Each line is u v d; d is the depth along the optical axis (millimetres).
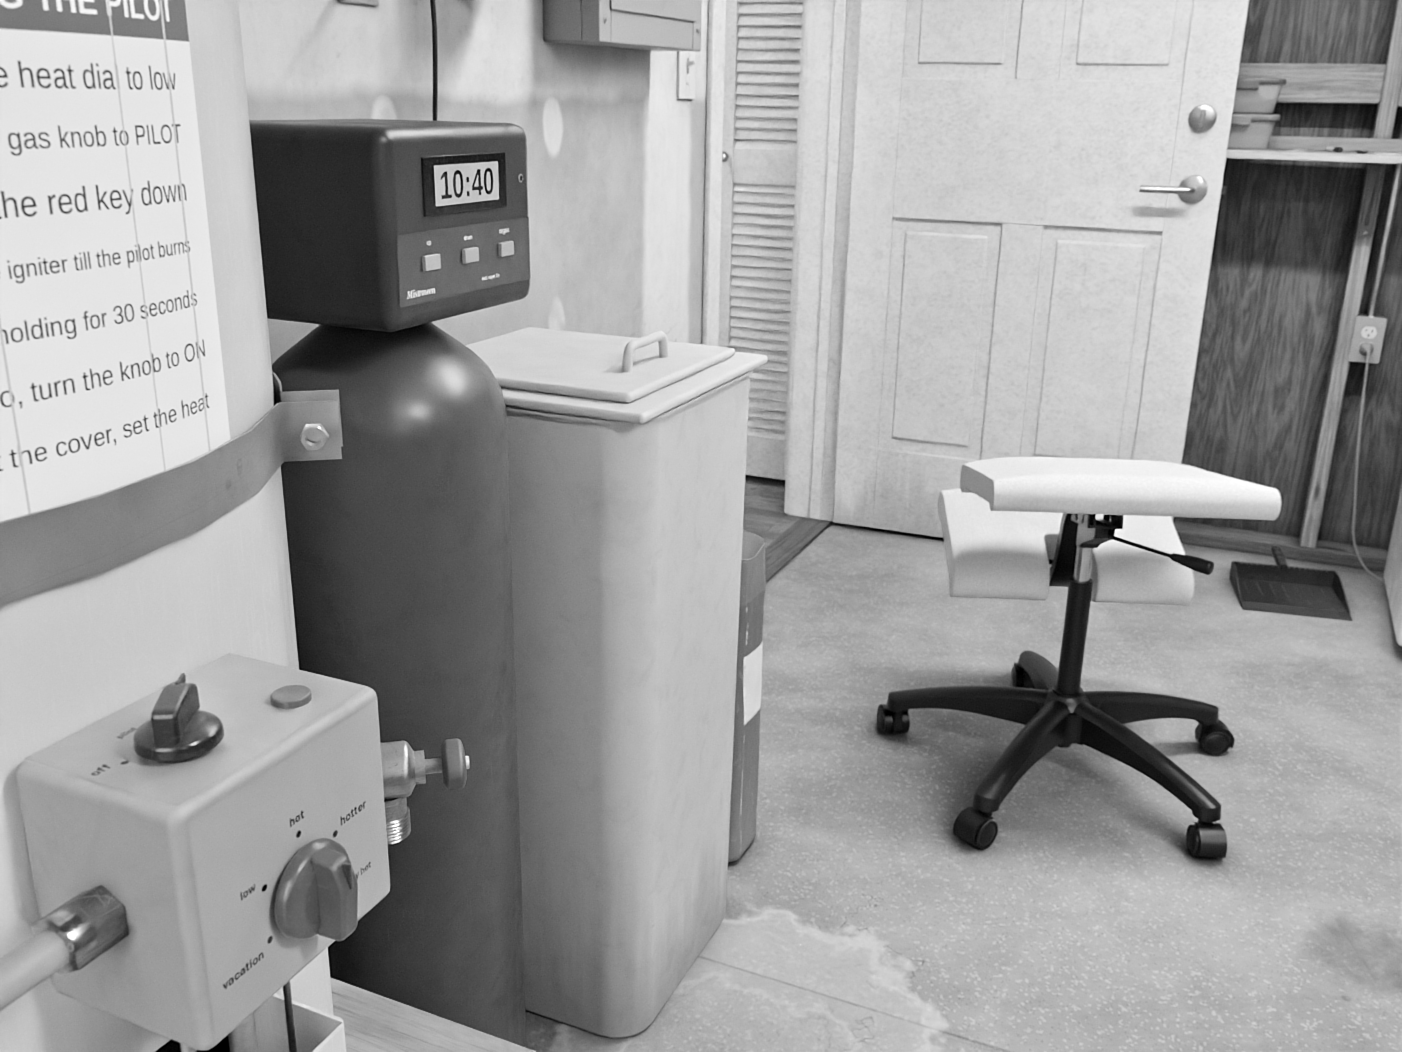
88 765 488
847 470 3470
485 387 1198
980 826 2003
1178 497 1856
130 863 474
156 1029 498
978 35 3024
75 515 495
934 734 2384
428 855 1264
